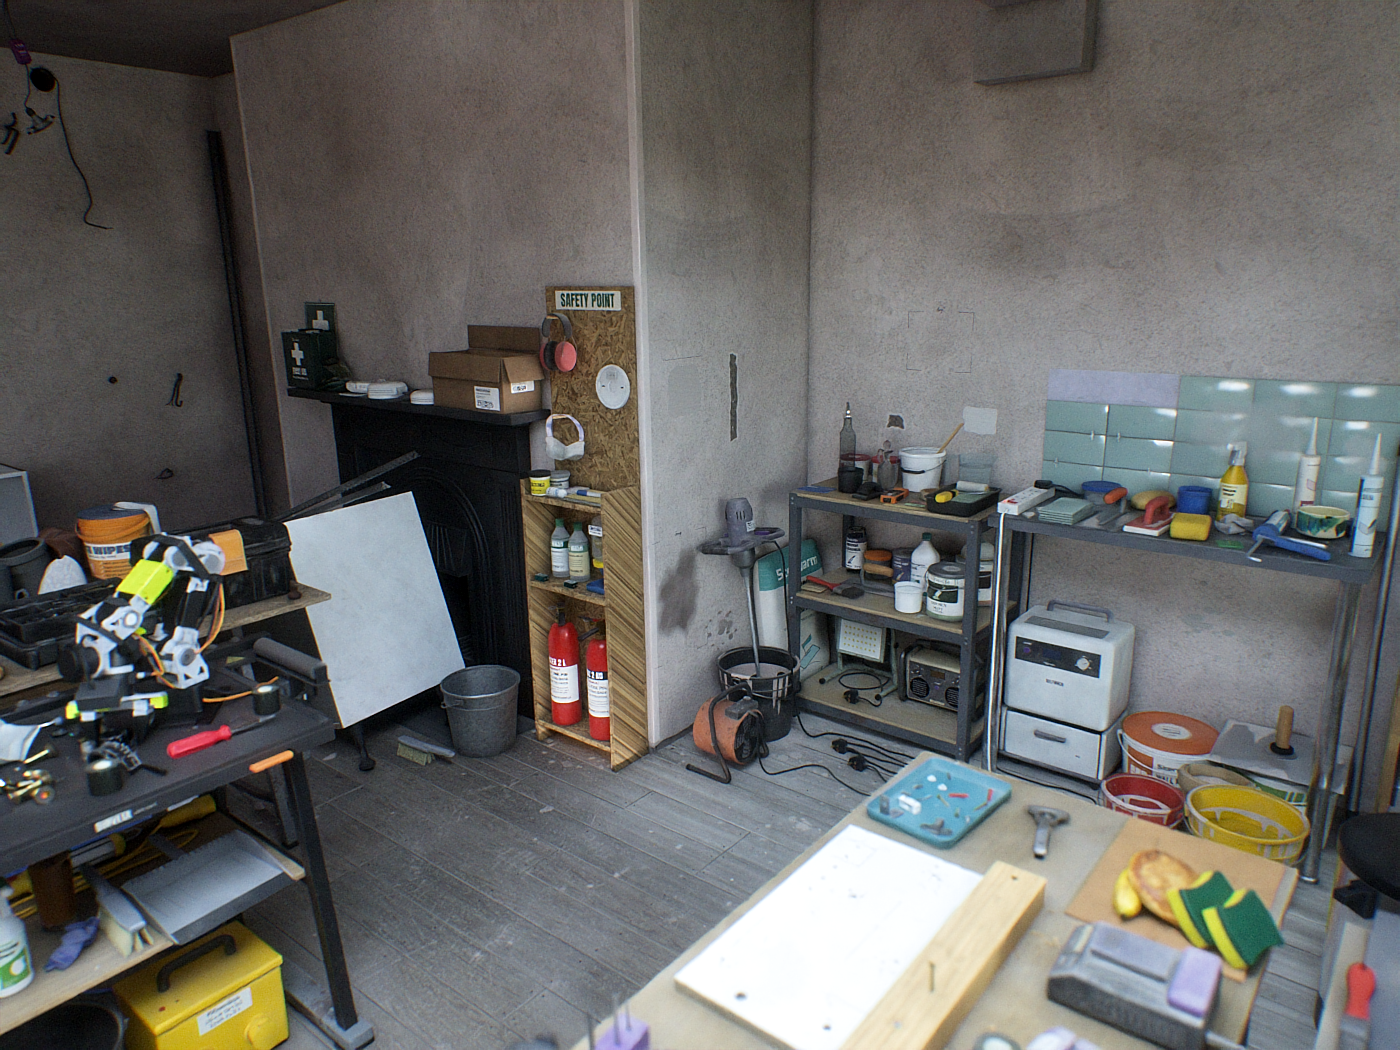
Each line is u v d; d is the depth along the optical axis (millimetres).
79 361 4804
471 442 3642
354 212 3919
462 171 3466
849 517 3855
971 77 3252
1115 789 2920
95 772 1729
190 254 5129
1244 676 3100
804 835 2963
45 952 1864
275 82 4076
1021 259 3268
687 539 3427
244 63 4190
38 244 4607
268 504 5472
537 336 3380
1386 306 2685
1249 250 2856
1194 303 2973
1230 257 2890
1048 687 3188
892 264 3562
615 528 3164
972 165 3307
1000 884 1313
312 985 2322
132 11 3808
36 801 1711
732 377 3493
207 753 1889
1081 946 1188
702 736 3310
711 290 3331
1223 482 2900
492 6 3210
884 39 3412
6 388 4590
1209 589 3111
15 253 4543
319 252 4133
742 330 3500
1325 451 2834
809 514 4017
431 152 3550
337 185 3953
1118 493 2927
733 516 3459
